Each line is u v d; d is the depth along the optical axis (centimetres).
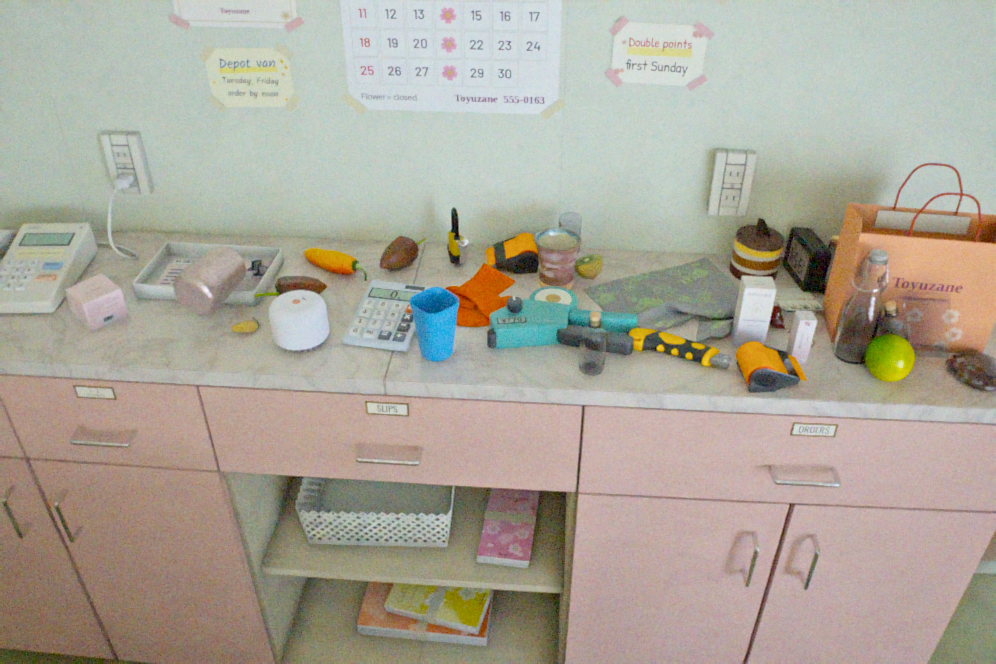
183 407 136.0
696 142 148.2
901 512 137.9
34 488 150.2
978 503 135.6
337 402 132.9
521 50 141.0
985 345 133.6
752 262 149.5
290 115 150.7
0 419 140.8
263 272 150.2
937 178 148.4
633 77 142.2
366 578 163.3
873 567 146.0
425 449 137.2
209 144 155.0
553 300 140.3
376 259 158.1
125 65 147.3
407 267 155.8
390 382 129.4
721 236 158.3
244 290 147.7
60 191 162.8
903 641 157.2
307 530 165.9
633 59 140.5
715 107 144.3
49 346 135.7
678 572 150.0
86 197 163.2
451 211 152.9
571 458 136.1
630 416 130.2
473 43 140.9
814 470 133.9
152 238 164.5
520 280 152.4
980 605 202.5
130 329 139.7
